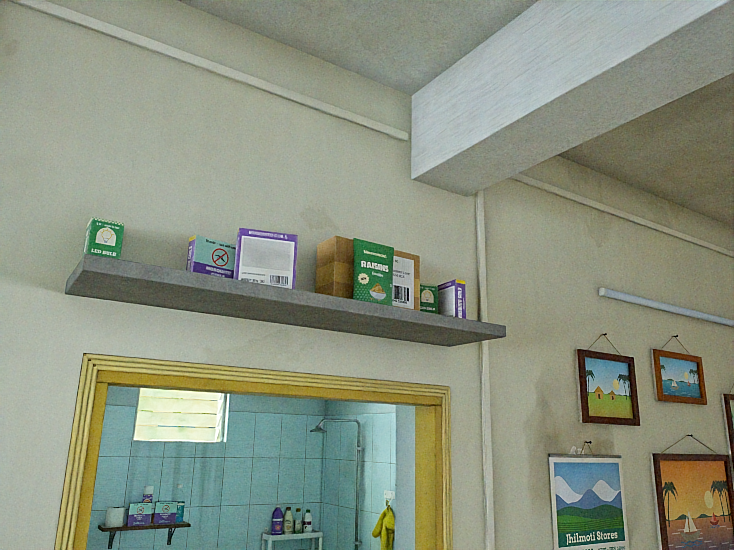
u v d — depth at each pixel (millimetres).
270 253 1234
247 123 1483
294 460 4181
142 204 1296
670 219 2516
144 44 1363
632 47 1170
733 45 1132
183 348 1279
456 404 1662
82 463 1124
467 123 1566
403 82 1754
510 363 1812
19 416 1089
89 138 1263
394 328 1437
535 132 1465
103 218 1244
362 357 1524
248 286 1152
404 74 1715
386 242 1646
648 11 1153
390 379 1557
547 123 1422
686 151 2117
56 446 1111
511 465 1726
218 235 1378
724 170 2253
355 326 1424
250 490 3966
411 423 1780
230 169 1430
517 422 1775
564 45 1323
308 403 4342
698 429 2297
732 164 2205
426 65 1672
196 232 1350
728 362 2530
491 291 1833
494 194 1935
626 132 2000
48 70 1246
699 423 2310
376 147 1700
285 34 1559
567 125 1429
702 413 2336
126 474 3575
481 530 1616
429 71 1699
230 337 1342
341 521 3963
